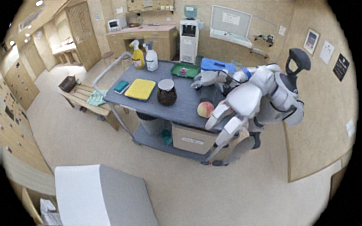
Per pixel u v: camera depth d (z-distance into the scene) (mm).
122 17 2022
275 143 1250
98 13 1788
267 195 798
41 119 1476
